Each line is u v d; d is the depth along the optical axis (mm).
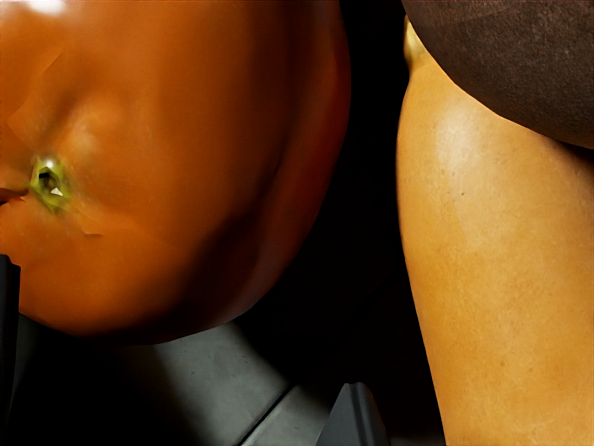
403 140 182
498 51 141
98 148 166
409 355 227
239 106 166
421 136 178
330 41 177
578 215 171
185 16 162
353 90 209
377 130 210
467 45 145
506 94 146
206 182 166
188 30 162
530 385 172
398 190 184
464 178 173
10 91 167
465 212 174
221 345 241
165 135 163
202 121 164
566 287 170
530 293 171
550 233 171
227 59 164
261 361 239
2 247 177
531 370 172
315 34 174
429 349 187
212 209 168
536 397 172
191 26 162
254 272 179
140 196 167
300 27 171
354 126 212
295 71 171
